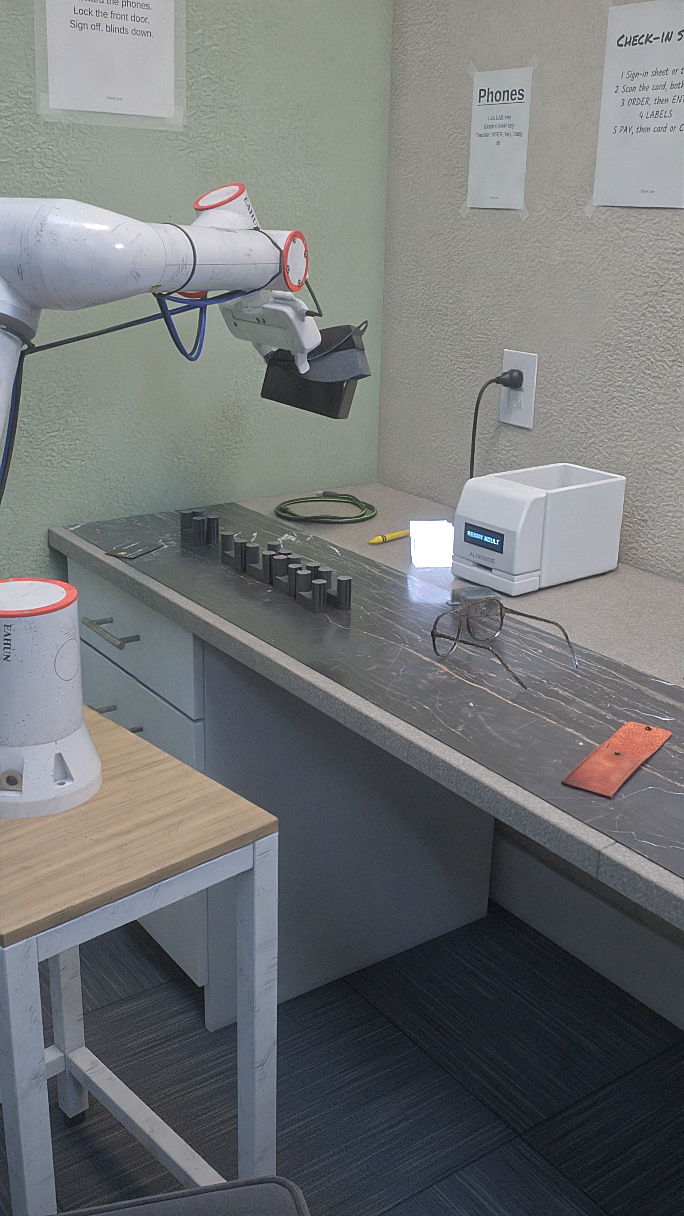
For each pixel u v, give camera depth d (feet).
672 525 5.855
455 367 6.970
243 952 4.060
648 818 3.555
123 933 7.025
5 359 4.119
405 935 6.903
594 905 6.715
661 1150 5.493
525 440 6.597
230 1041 6.144
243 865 3.866
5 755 3.848
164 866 3.619
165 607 5.457
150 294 6.490
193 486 6.993
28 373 6.210
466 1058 6.067
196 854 3.698
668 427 5.771
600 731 4.141
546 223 6.191
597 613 5.367
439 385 7.116
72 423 6.434
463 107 6.542
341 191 7.019
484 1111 5.710
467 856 7.031
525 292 6.401
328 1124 5.603
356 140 6.981
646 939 6.423
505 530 5.472
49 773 3.879
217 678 5.585
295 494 7.391
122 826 3.836
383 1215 5.098
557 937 7.024
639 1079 5.946
